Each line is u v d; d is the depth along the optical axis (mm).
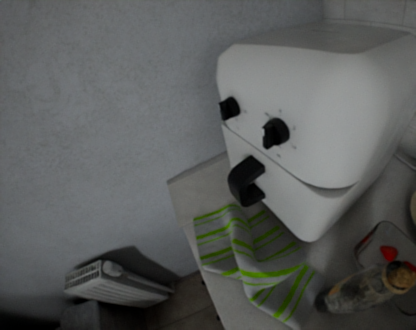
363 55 112
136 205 533
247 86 208
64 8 208
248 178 267
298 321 205
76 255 560
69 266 581
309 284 244
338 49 128
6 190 328
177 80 366
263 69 177
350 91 114
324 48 136
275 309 226
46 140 319
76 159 373
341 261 252
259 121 221
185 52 336
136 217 564
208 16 307
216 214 393
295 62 147
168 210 606
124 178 458
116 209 510
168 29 297
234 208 367
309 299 228
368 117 117
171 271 936
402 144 345
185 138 462
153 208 571
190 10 289
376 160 177
